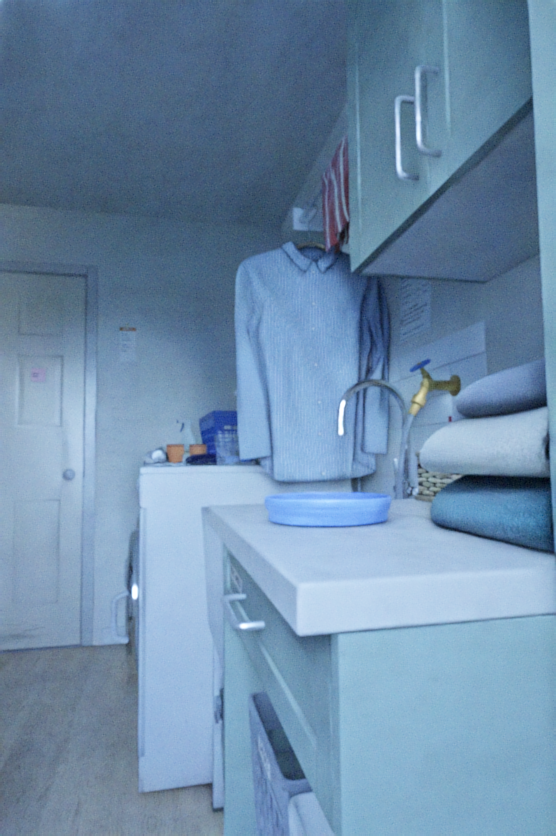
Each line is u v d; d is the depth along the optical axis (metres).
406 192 0.912
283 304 1.678
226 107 2.209
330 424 1.672
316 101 2.178
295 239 2.994
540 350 1.068
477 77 0.720
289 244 1.685
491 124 0.679
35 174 2.706
